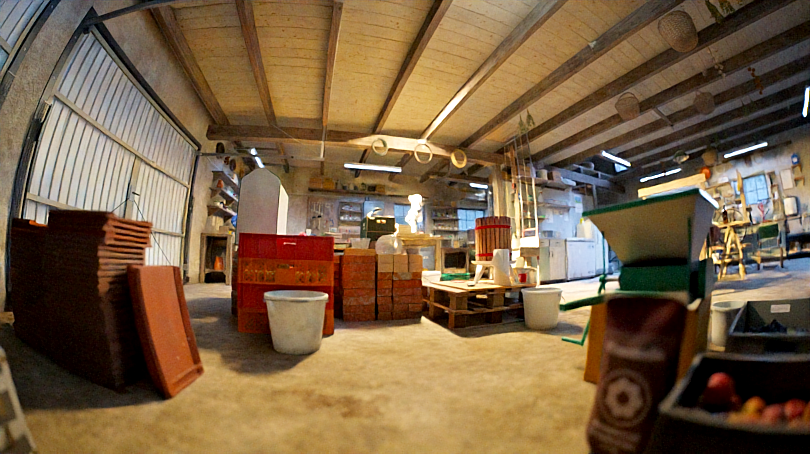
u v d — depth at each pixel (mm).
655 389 296
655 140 3727
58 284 428
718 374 234
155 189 2388
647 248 713
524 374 903
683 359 432
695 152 3721
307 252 1589
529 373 905
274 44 2354
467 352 1238
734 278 1725
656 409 280
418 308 2107
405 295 2093
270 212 2022
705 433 125
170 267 766
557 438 469
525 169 4848
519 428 552
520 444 481
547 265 4321
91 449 188
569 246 4524
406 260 2126
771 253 1830
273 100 3447
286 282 1525
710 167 3654
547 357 1046
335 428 590
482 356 1164
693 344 414
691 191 482
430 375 977
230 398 652
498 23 2089
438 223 7153
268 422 570
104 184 1474
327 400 747
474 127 4347
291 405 686
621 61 2164
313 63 2753
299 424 588
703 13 952
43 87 554
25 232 395
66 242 455
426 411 697
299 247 1578
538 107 3526
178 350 678
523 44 2323
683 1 913
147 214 2247
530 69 2716
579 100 3158
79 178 1156
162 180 2514
